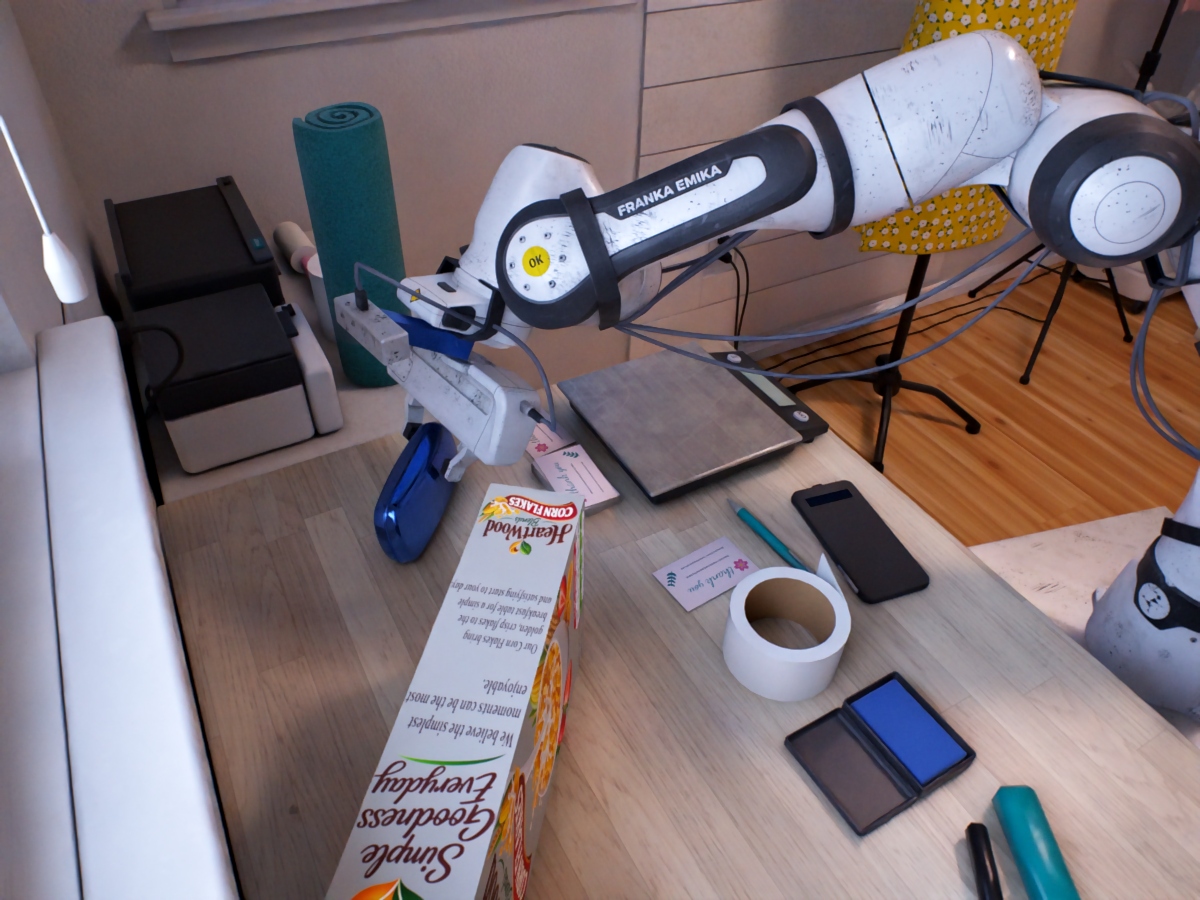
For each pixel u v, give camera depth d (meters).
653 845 0.609
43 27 1.196
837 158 0.611
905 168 0.615
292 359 0.956
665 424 0.919
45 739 0.349
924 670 0.727
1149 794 0.642
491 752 0.466
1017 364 2.423
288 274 1.347
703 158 0.617
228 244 1.173
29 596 0.407
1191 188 0.546
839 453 0.943
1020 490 2.019
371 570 0.803
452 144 1.606
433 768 0.459
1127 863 0.601
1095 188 0.551
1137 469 2.083
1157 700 0.878
